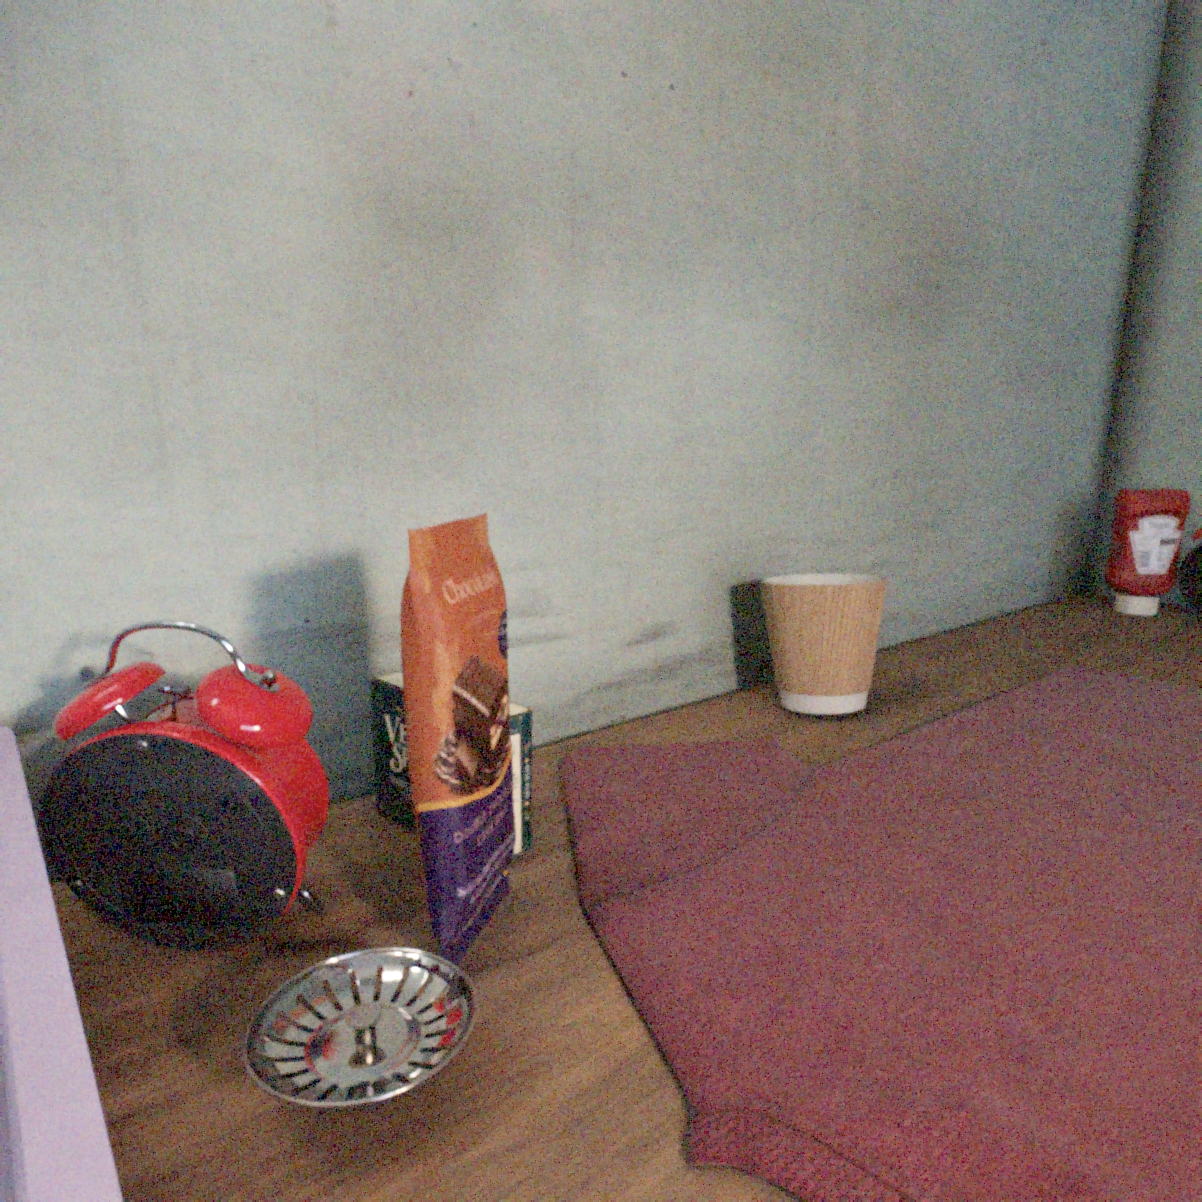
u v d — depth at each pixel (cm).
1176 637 94.1
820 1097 27.8
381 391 51.2
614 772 55.5
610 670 67.5
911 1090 28.2
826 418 79.4
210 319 44.5
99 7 39.2
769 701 71.8
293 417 48.2
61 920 39.2
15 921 21.3
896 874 42.3
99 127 40.0
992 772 55.2
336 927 38.6
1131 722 64.8
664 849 45.1
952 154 84.7
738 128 65.8
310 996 30.1
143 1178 25.5
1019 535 109.6
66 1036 17.2
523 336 56.8
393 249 50.1
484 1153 26.3
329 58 46.0
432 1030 28.8
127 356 42.4
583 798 51.3
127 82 40.4
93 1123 15.0
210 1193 25.0
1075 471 117.1
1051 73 93.9
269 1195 24.9
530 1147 26.5
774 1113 27.1
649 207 61.7
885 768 56.0
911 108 79.1
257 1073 25.7
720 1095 28.1
